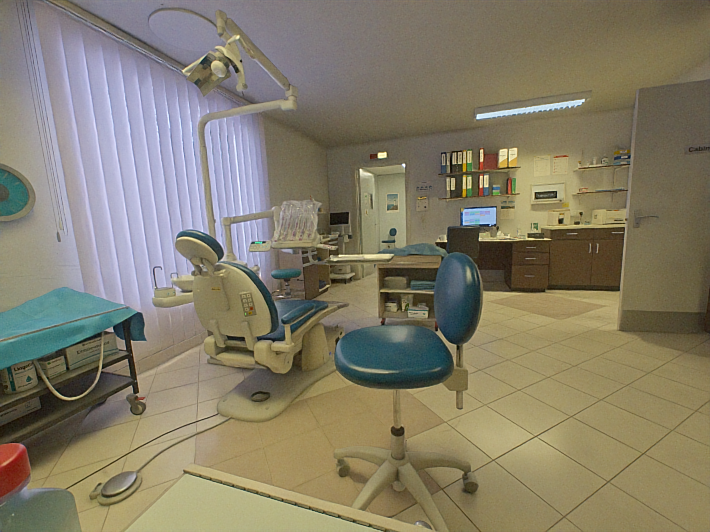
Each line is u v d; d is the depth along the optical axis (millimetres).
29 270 1704
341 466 1276
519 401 1751
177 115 2525
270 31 2163
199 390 2028
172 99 2474
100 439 1584
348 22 2104
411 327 1205
